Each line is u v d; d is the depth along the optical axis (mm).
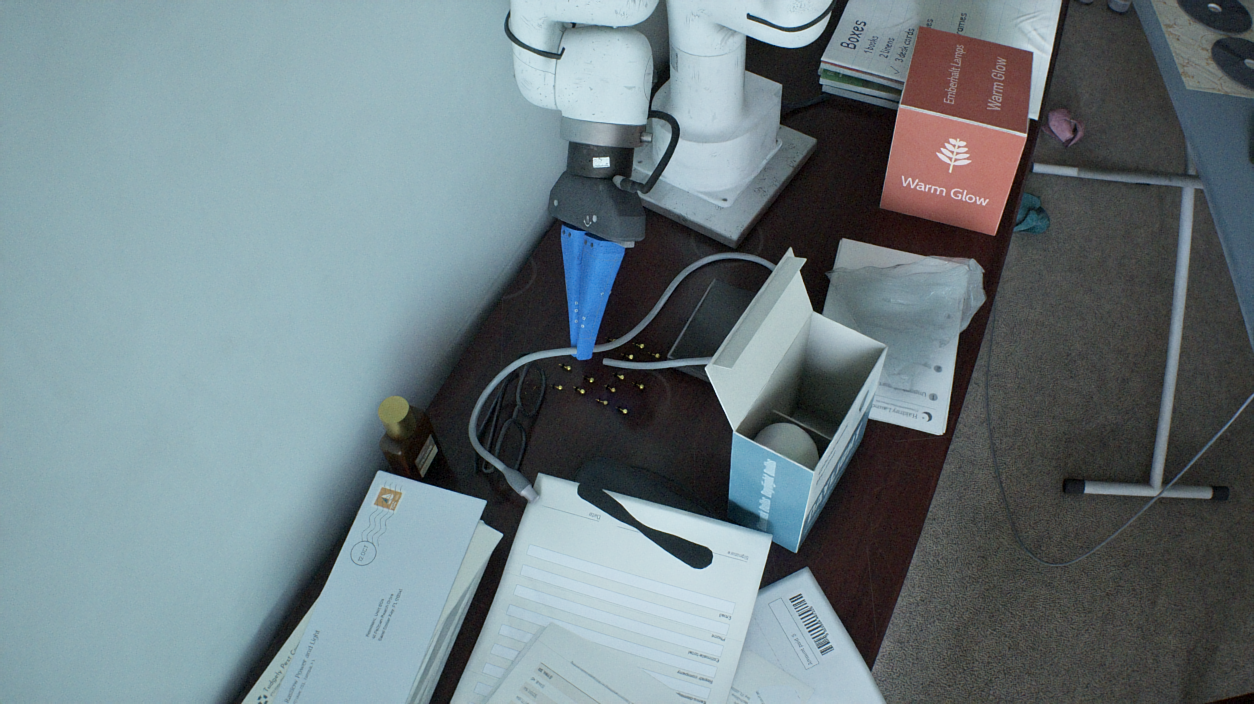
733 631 768
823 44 1253
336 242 745
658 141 1049
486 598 810
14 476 497
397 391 911
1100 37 2686
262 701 702
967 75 975
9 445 488
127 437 584
